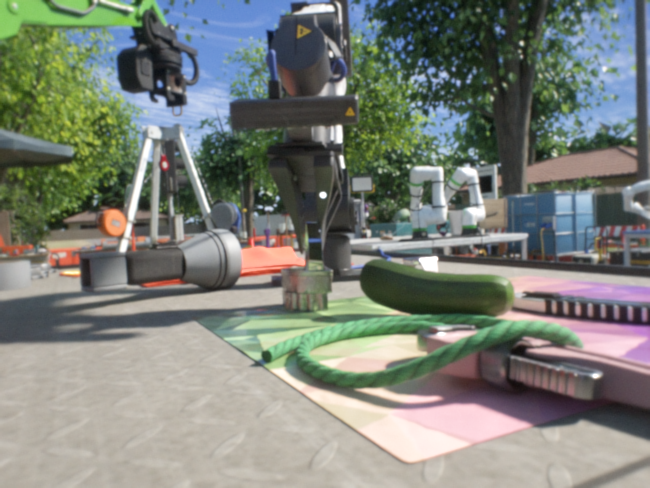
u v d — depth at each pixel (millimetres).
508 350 270
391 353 372
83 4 3676
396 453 214
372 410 264
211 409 278
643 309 425
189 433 247
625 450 209
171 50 4450
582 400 264
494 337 268
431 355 270
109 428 259
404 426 242
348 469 204
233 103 501
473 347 266
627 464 198
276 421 257
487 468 200
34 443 244
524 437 226
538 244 7954
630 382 242
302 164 560
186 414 273
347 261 829
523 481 189
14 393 323
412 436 230
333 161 538
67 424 267
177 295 752
